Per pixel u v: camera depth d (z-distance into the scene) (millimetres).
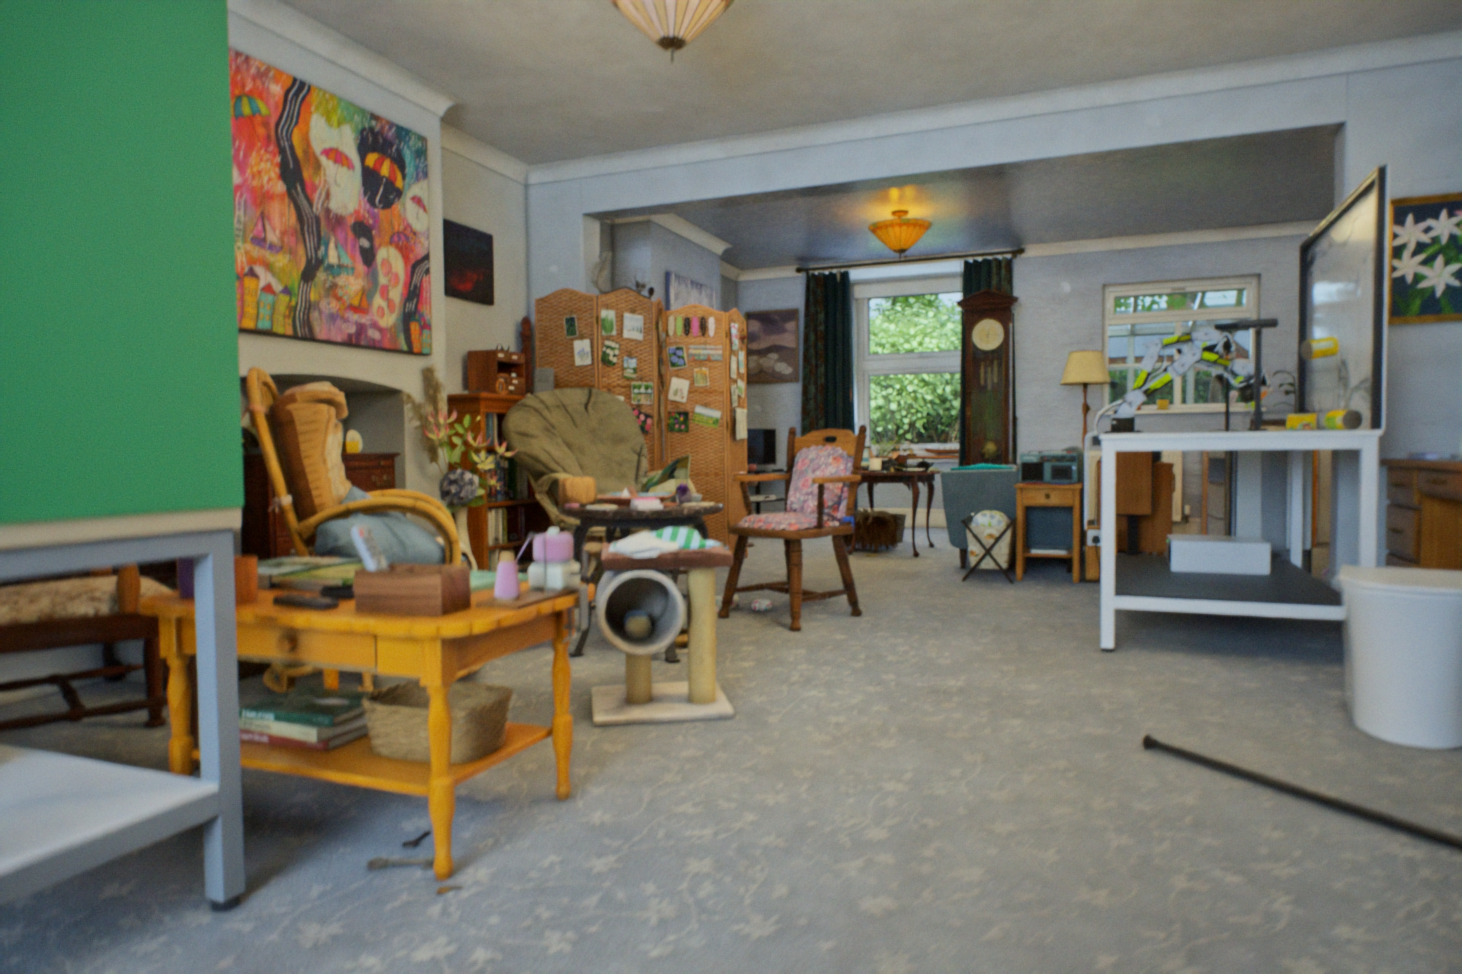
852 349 8580
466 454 4842
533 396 4982
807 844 1863
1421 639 2388
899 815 2005
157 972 1427
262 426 2862
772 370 8950
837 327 8539
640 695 2815
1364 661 2537
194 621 1939
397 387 4262
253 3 3486
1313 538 7036
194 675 2334
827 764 2332
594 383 5553
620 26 3783
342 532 2842
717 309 7808
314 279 3757
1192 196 6471
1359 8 3694
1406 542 3669
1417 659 2404
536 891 1676
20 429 1286
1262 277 7397
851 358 8562
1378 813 1930
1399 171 4057
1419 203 4032
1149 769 2272
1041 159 4630
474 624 1678
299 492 2941
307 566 2236
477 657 1810
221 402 1578
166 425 1486
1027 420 8111
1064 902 1615
